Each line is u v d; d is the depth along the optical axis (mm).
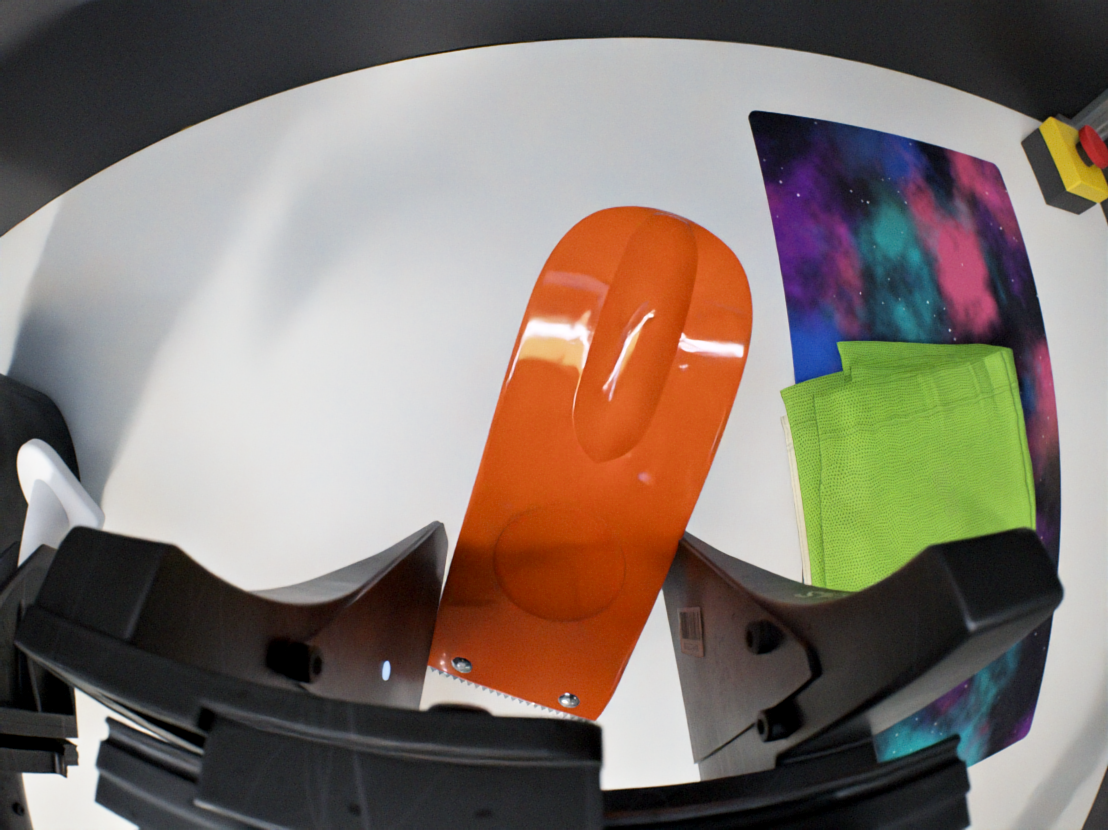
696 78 296
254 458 274
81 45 171
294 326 282
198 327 286
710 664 100
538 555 135
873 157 283
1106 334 263
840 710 51
